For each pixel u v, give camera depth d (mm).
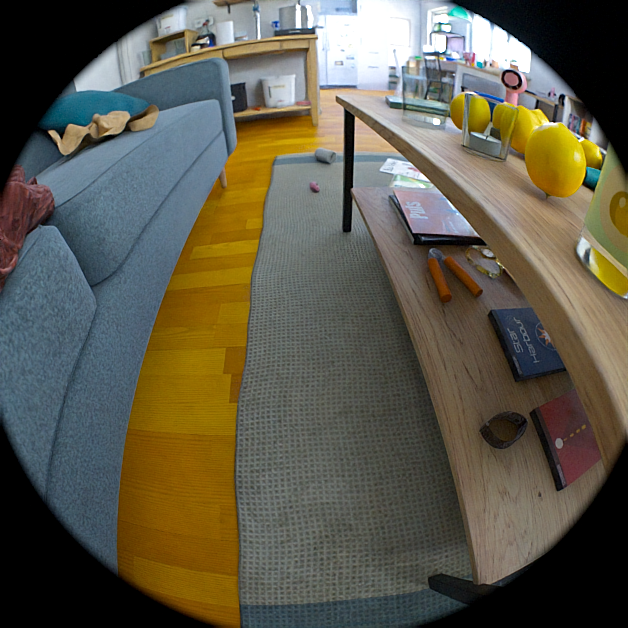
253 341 621
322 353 601
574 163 147
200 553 329
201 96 810
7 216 144
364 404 521
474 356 406
